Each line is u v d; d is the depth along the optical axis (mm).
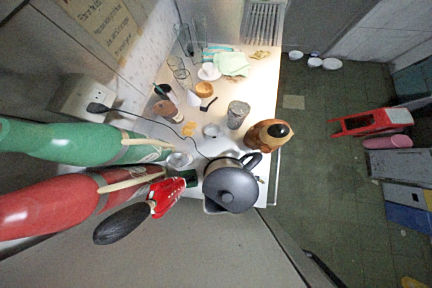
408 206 1003
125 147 210
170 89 440
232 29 520
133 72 348
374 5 1078
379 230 1058
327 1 1122
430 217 1029
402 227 1061
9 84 162
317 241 1043
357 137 1271
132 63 338
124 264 180
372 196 1138
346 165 1225
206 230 286
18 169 184
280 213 1111
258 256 227
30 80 178
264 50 575
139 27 334
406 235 1043
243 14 605
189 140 450
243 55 533
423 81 1256
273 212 1115
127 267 177
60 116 217
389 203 1087
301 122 1373
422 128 1196
